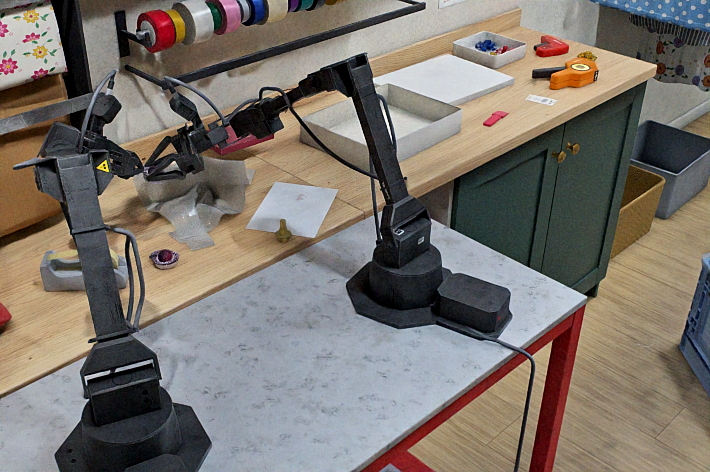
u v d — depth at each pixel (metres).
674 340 2.888
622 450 2.453
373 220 1.772
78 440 1.217
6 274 1.593
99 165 1.160
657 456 2.435
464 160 2.028
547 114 2.269
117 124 1.912
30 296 1.535
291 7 1.994
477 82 2.404
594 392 2.660
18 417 1.266
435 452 2.434
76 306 1.512
